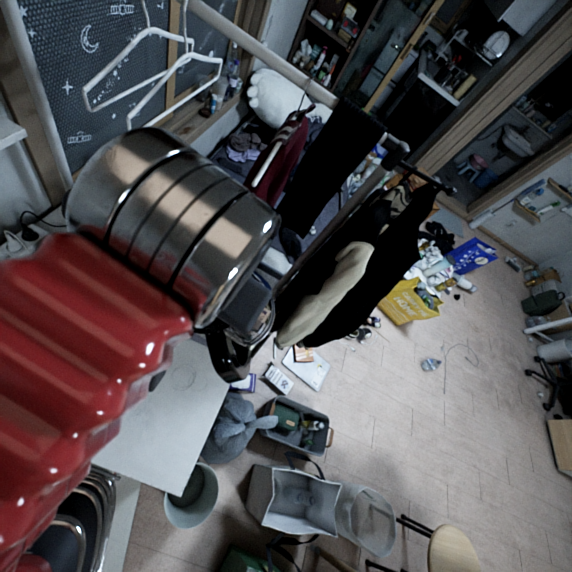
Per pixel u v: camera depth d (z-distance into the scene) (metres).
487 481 1.978
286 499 1.419
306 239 1.968
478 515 1.826
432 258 2.529
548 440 2.443
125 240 0.108
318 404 1.723
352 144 0.612
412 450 1.846
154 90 0.563
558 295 3.113
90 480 0.805
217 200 0.113
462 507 1.805
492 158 4.450
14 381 0.082
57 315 0.090
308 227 0.858
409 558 1.531
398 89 3.868
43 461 0.079
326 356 1.905
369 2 2.502
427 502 1.722
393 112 3.458
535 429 2.439
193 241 0.108
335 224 0.814
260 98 2.022
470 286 2.887
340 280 0.693
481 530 1.785
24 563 0.510
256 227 0.115
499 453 2.143
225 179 0.127
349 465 1.630
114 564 0.978
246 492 1.363
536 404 2.604
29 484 0.078
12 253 0.743
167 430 0.737
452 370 2.350
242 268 0.112
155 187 0.107
